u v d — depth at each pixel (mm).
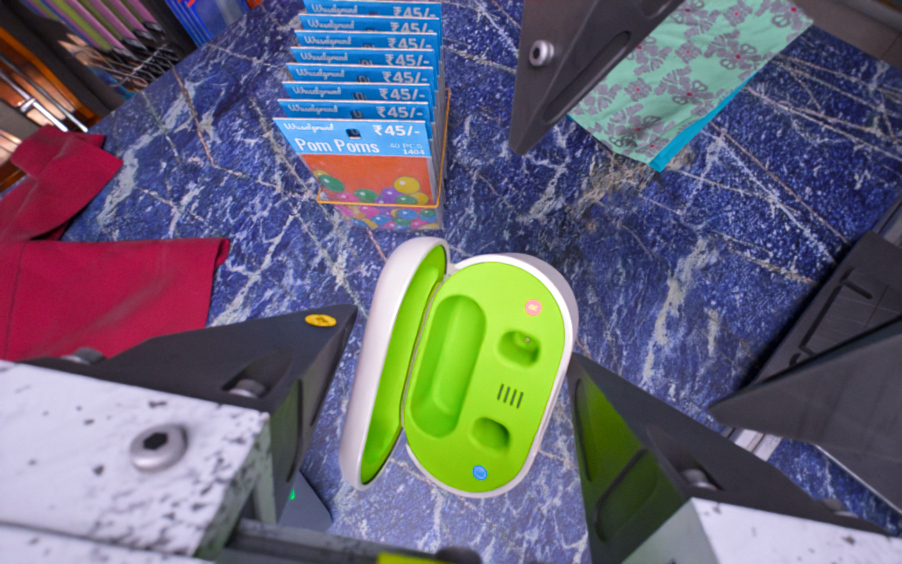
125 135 547
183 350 77
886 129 490
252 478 61
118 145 543
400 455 409
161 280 467
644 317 437
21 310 444
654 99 496
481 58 555
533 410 126
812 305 396
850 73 517
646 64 509
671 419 97
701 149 495
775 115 504
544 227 475
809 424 76
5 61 832
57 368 63
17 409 55
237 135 538
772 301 436
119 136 547
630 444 86
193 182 519
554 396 127
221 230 496
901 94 504
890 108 499
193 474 53
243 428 59
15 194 525
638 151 479
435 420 151
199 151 533
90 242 474
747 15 523
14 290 442
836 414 72
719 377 415
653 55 512
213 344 82
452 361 157
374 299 109
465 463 137
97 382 60
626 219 473
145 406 59
